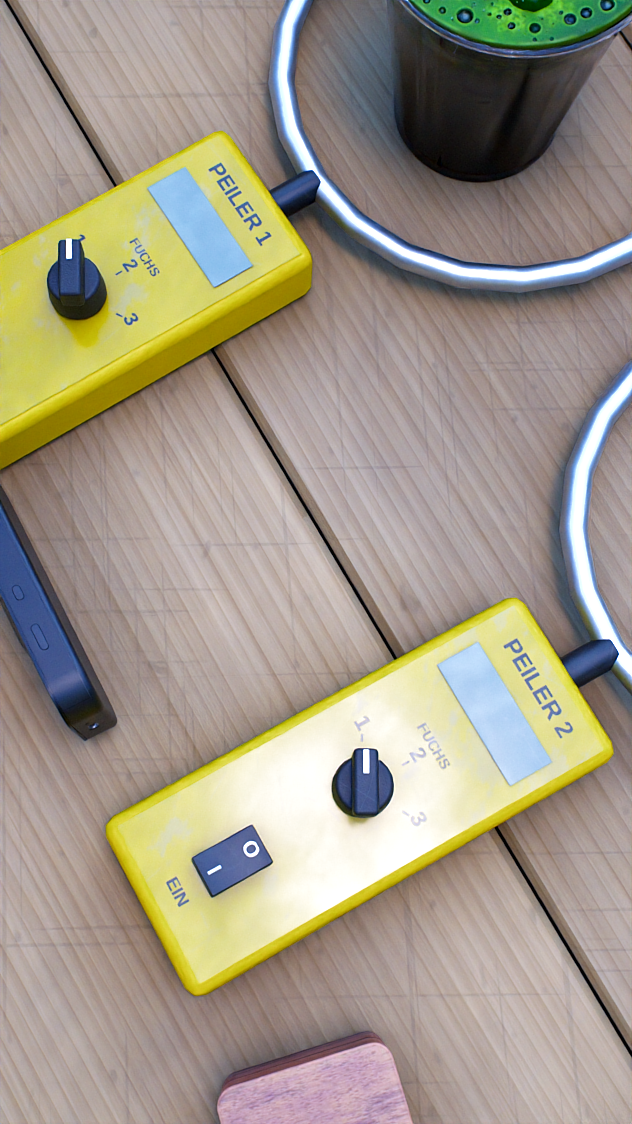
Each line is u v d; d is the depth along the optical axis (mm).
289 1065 415
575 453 480
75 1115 442
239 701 475
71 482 494
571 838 465
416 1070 446
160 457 497
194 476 495
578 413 502
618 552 489
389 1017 450
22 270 481
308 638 481
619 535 491
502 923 457
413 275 515
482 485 495
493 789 438
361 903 434
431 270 496
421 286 514
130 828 434
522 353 508
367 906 458
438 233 520
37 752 470
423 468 497
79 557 487
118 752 470
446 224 521
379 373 506
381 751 441
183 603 483
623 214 522
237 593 485
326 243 518
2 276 481
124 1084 444
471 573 487
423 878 461
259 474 496
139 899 433
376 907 458
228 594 484
